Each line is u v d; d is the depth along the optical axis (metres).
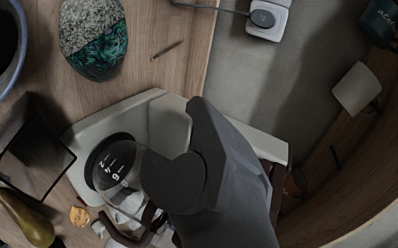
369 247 0.388
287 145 0.257
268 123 0.429
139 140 0.320
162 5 0.241
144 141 0.339
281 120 0.405
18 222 0.090
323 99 0.316
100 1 0.120
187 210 0.084
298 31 0.271
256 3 0.253
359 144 0.284
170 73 0.378
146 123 0.319
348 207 0.231
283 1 0.224
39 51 0.106
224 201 0.077
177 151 0.312
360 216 0.178
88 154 0.206
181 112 0.278
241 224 0.075
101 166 0.202
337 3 0.182
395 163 0.135
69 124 0.189
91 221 0.298
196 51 0.387
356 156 0.282
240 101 0.439
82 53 0.144
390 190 0.126
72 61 0.149
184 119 0.268
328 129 0.334
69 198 0.222
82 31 0.124
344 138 0.310
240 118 0.467
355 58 0.223
